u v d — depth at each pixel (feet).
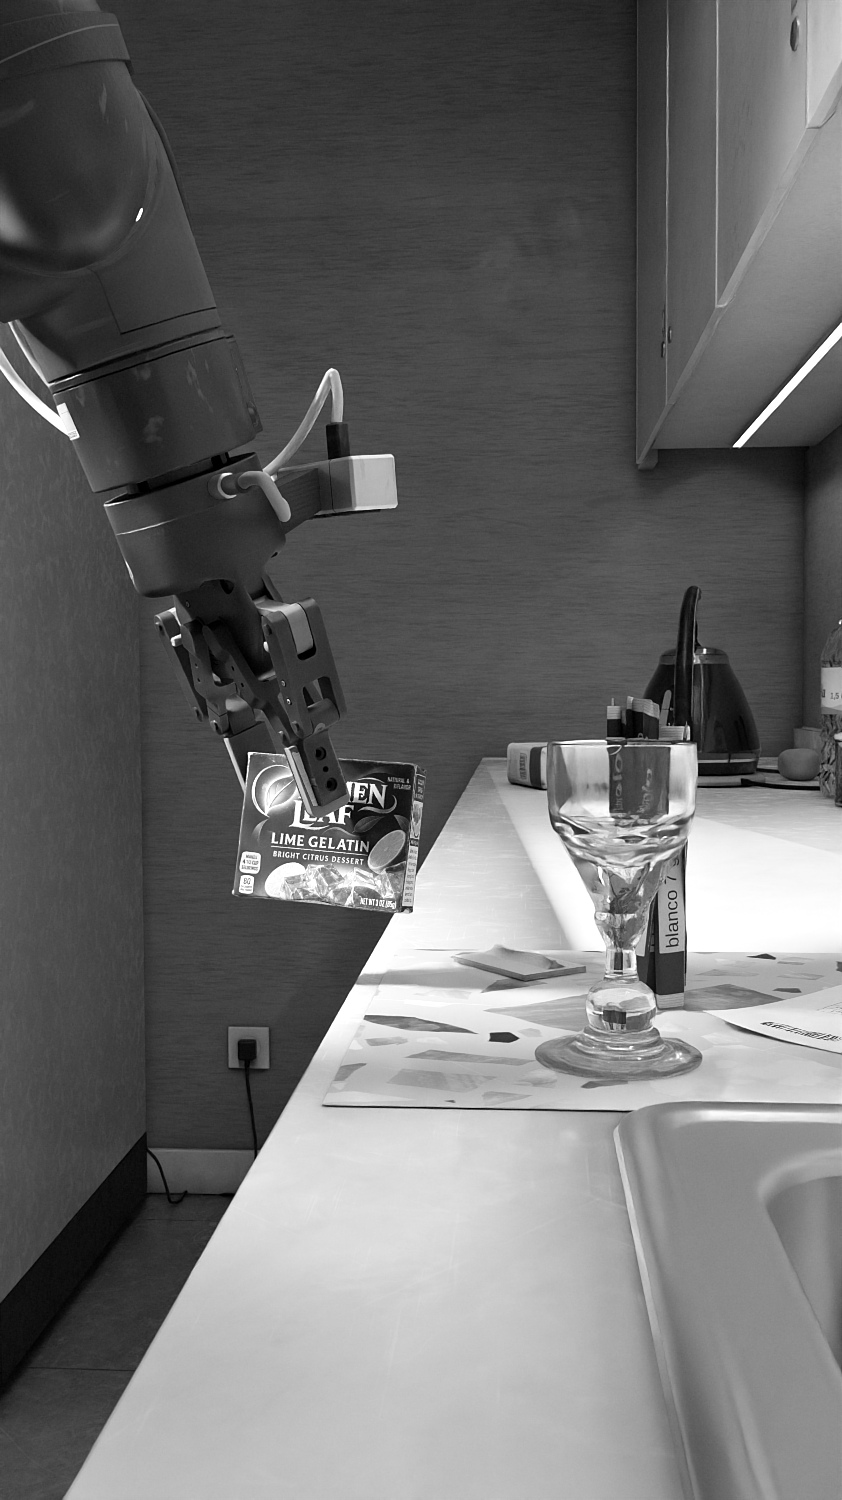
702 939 2.717
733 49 4.683
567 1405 0.966
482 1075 1.769
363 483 2.183
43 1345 7.314
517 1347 1.051
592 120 8.984
